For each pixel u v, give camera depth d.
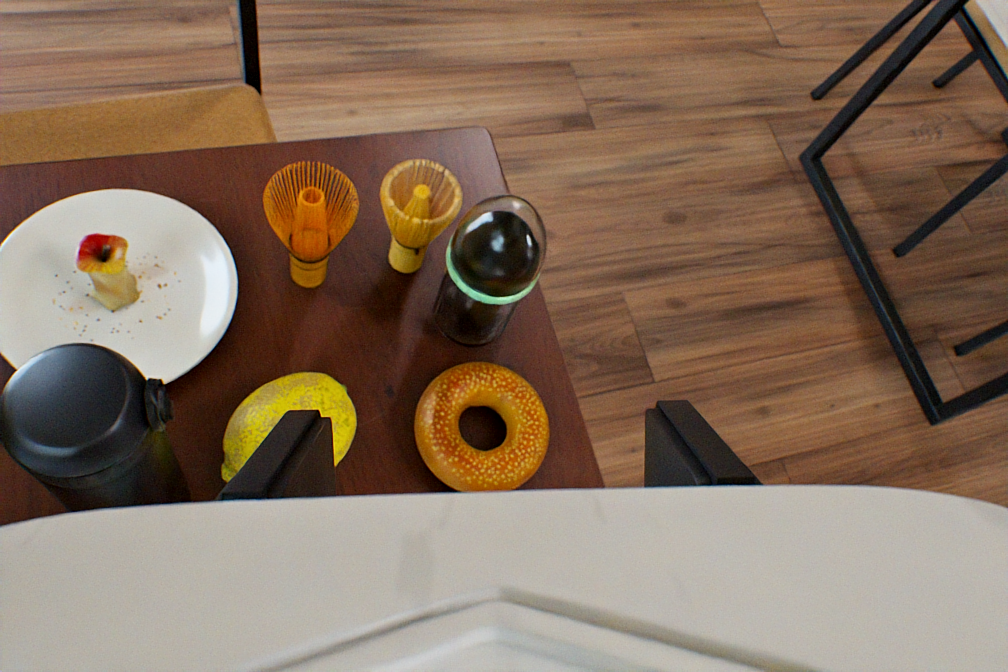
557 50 1.878
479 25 1.854
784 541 0.063
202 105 1.053
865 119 2.027
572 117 1.803
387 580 0.058
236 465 0.544
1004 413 1.739
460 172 0.748
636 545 0.062
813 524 0.066
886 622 0.052
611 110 1.839
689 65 1.960
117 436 0.377
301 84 1.668
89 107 1.013
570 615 0.054
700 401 1.575
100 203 0.636
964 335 1.805
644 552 0.061
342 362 0.644
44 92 1.522
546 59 1.858
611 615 0.053
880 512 0.069
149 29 1.637
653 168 1.796
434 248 0.708
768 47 2.056
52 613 0.055
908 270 1.847
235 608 0.055
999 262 1.927
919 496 0.072
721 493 0.073
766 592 0.056
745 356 1.644
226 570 0.060
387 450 0.623
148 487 0.448
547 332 0.699
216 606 0.055
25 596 0.058
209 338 0.609
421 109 1.713
